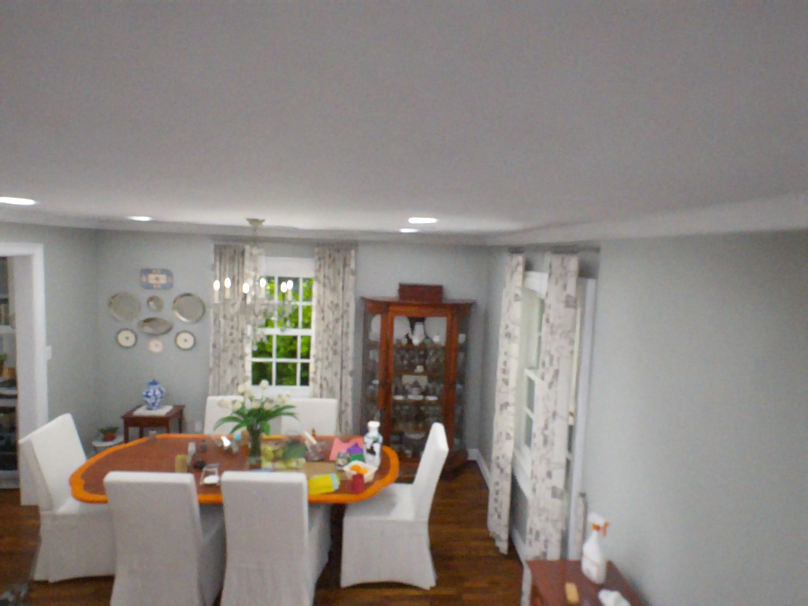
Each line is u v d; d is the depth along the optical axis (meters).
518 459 3.637
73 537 3.150
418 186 1.318
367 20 0.382
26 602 2.987
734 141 0.715
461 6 0.355
